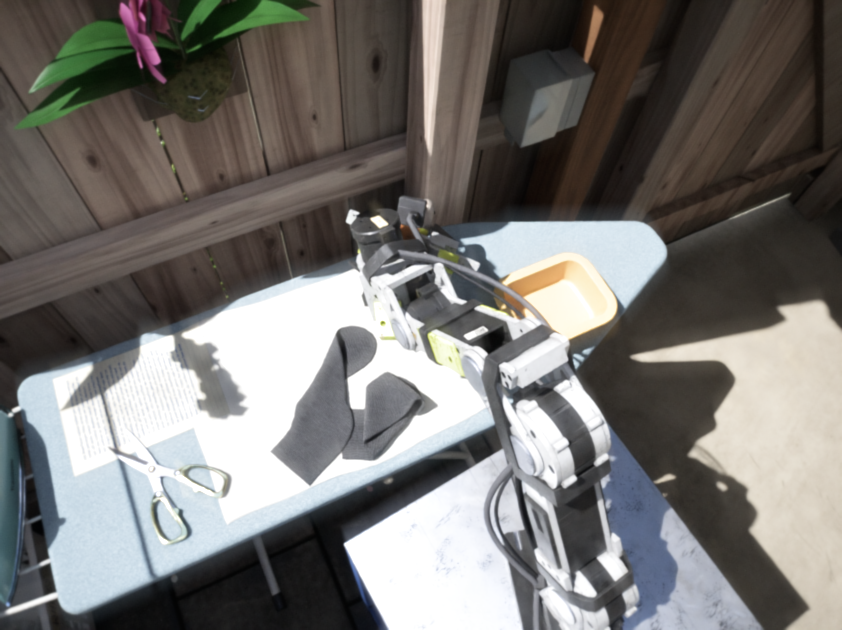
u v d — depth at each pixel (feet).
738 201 7.165
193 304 4.194
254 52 2.843
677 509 5.895
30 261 3.184
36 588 4.401
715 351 6.728
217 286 4.151
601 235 3.821
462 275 2.487
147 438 3.101
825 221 7.670
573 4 3.474
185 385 3.245
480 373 1.897
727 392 6.500
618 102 3.695
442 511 2.879
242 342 3.380
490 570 2.762
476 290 3.597
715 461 6.135
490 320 2.152
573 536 2.117
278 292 3.540
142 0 1.773
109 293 3.733
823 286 7.196
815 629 5.417
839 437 6.301
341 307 3.507
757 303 7.046
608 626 2.252
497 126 3.870
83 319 3.818
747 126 5.704
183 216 3.356
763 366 6.662
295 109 3.223
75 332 3.891
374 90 3.355
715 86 4.043
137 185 3.166
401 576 2.737
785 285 7.181
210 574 5.470
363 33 3.022
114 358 3.302
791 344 6.803
